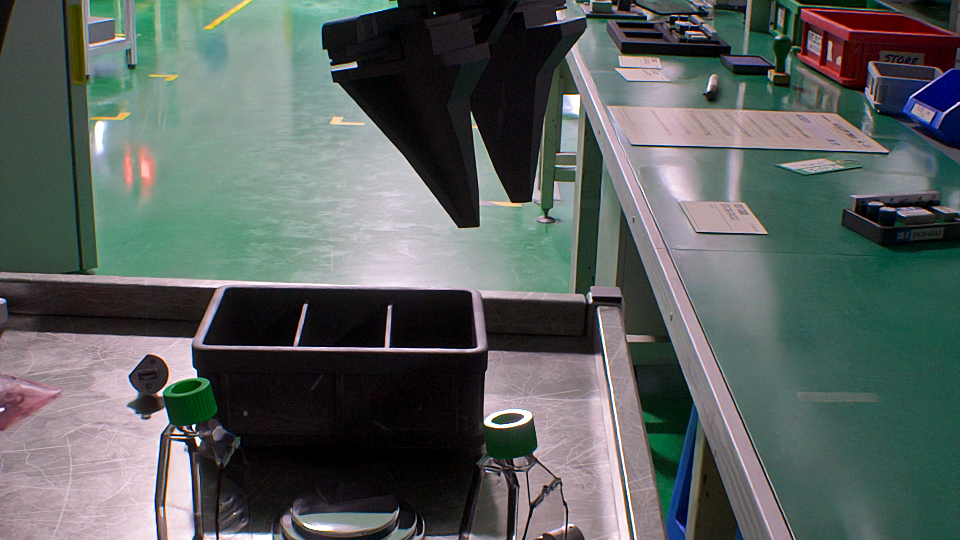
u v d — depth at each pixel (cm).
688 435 189.2
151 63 649.0
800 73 194.2
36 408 74.2
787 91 179.0
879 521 64.5
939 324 92.0
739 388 80.1
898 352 86.6
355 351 68.0
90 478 66.4
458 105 51.1
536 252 367.2
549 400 77.7
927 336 89.6
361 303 77.5
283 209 401.5
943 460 71.2
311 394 69.0
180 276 338.9
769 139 147.9
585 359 84.0
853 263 105.1
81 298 87.9
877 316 93.2
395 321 78.0
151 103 552.8
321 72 633.0
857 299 96.6
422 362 68.3
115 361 81.3
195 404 54.7
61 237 330.4
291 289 77.0
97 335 85.3
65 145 323.4
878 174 134.6
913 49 182.4
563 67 405.6
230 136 495.5
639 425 68.7
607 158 146.4
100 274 338.7
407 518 62.1
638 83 180.3
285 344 78.2
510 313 87.2
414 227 387.0
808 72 195.4
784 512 65.2
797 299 96.2
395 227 386.4
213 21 798.6
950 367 84.3
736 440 73.0
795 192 126.2
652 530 58.2
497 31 53.1
